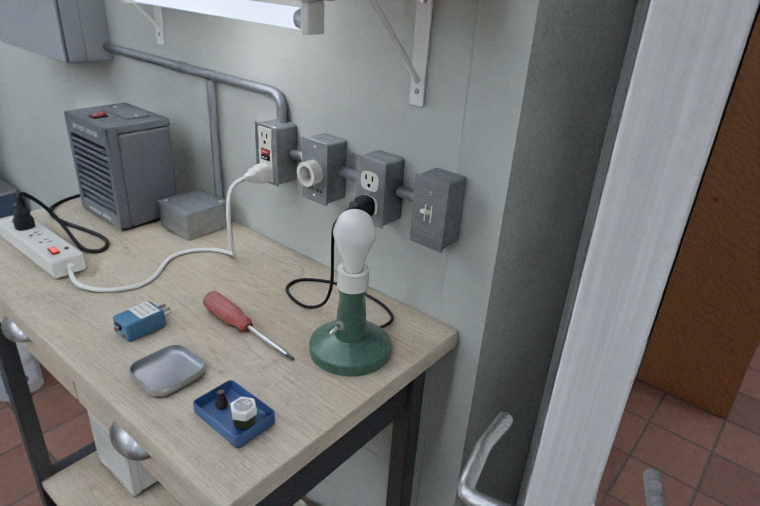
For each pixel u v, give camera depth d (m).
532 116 0.749
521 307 0.970
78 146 1.137
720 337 1.992
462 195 0.805
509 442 1.200
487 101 0.741
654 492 0.504
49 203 1.895
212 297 0.886
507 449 1.207
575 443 0.348
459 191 0.794
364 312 0.797
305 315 0.910
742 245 1.854
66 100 1.555
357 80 0.871
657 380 2.194
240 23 1.000
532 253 0.923
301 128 0.986
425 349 0.849
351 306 0.780
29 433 1.289
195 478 0.618
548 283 1.042
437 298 0.910
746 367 1.968
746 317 1.917
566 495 0.367
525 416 1.230
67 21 1.221
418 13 0.759
